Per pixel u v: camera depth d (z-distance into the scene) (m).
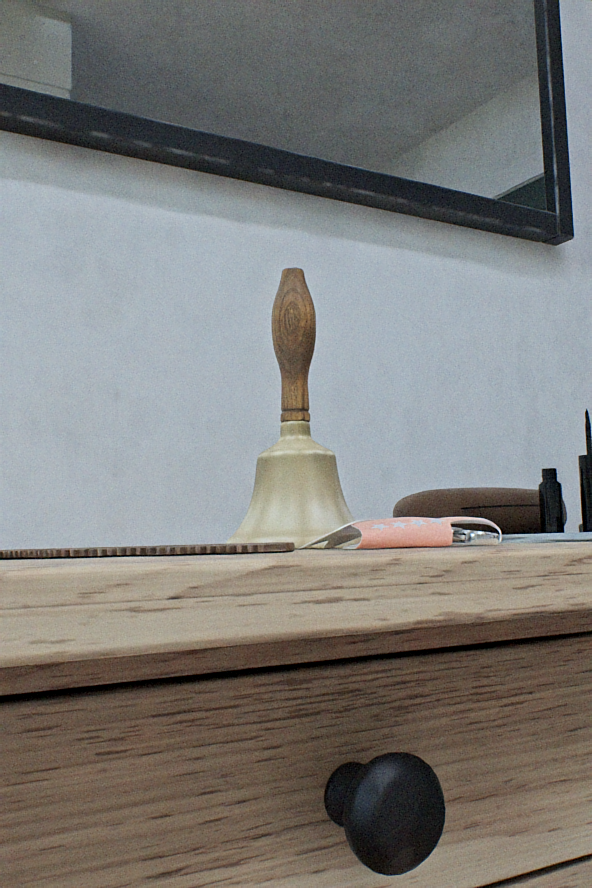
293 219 0.701
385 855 0.249
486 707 0.314
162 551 0.336
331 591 0.241
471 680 0.311
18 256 0.585
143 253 0.631
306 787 0.273
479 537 0.369
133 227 0.630
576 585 0.290
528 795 0.319
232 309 0.664
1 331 0.574
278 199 0.696
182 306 0.643
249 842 0.262
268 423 0.669
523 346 0.818
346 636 0.289
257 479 0.484
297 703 0.275
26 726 0.233
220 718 0.261
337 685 0.283
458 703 0.307
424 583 0.258
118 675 0.249
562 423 0.833
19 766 0.231
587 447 0.632
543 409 0.822
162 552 0.336
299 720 0.275
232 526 0.644
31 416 0.578
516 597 0.276
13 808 0.229
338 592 0.242
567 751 0.332
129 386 0.615
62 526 0.581
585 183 0.888
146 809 0.247
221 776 0.259
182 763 0.254
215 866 0.255
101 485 0.597
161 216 0.642
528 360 0.819
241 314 0.667
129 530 0.604
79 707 0.240
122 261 0.622
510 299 0.816
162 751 0.251
